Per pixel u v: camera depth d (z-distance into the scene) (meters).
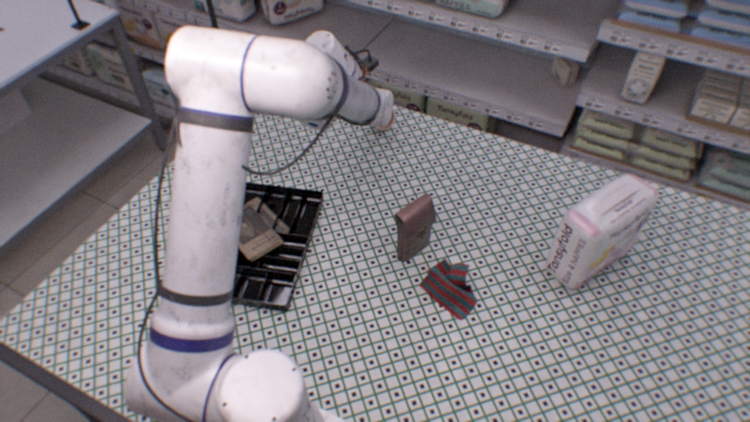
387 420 1.235
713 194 1.876
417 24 2.461
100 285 1.496
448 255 1.535
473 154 1.805
